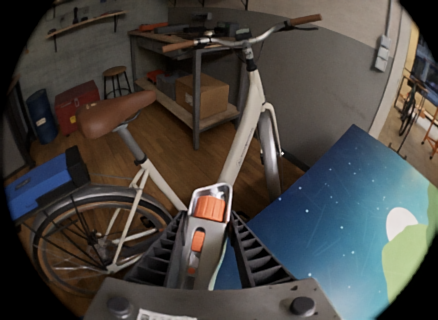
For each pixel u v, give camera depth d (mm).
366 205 559
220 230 132
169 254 92
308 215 535
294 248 456
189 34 1513
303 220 522
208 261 120
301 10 1115
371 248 432
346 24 934
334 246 453
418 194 585
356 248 440
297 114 1545
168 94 2059
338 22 968
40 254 411
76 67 1811
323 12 1007
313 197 586
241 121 934
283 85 1533
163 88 2099
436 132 3023
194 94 1470
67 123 1724
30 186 348
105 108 455
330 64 1163
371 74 964
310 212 543
